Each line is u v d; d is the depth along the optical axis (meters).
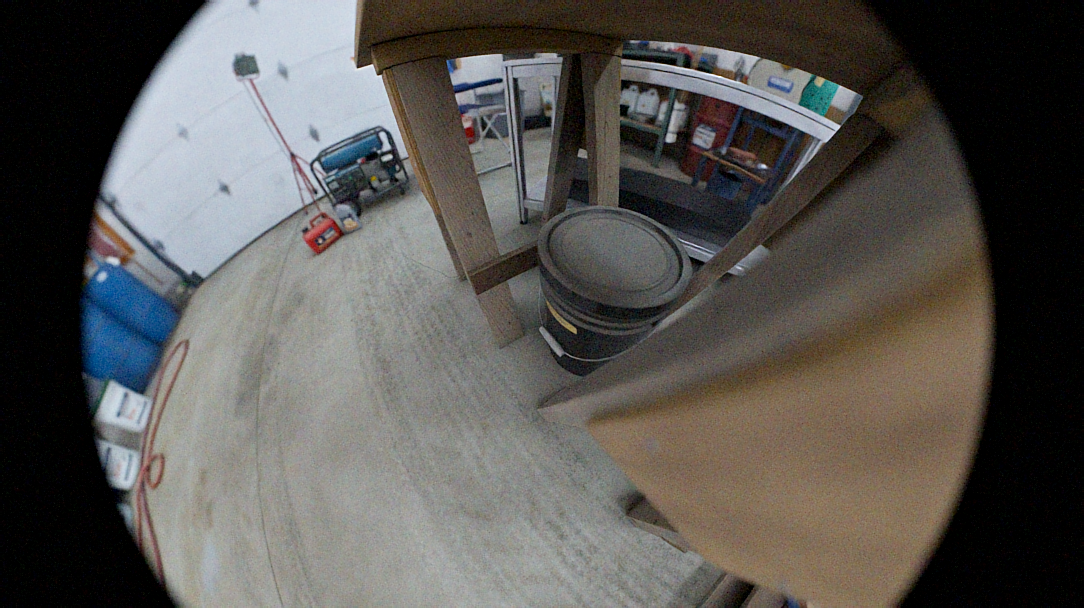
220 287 1.094
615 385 0.129
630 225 0.454
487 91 2.006
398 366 0.681
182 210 0.790
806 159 0.514
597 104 0.403
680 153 1.732
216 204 1.021
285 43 0.672
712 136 1.182
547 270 0.369
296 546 0.345
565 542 0.413
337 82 1.148
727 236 0.702
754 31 0.105
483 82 1.033
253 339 0.765
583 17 0.192
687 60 0.915
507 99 0.621
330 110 1.275
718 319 0.076
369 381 0.651
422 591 0.338
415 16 0.130
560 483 0.492
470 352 0.704
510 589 0.353
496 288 0.567
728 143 1.004
